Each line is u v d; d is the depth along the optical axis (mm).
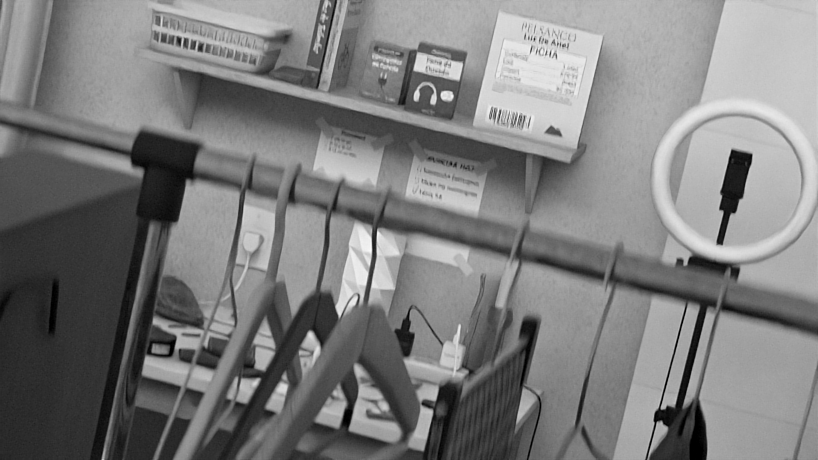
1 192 1741
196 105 4670
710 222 4357
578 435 4591
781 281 4344
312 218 4649
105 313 1912
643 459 4437
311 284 4666
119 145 1657
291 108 4630
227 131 4663
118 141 1658
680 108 4470
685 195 4361
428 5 4547
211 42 4459
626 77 4484
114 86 4701
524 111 4395
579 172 4526
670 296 1590
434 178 4585
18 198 1733
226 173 1640
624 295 4538
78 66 4711
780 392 4368
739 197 4035
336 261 4650
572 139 4392
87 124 1665
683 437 1548
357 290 4506
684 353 4397
